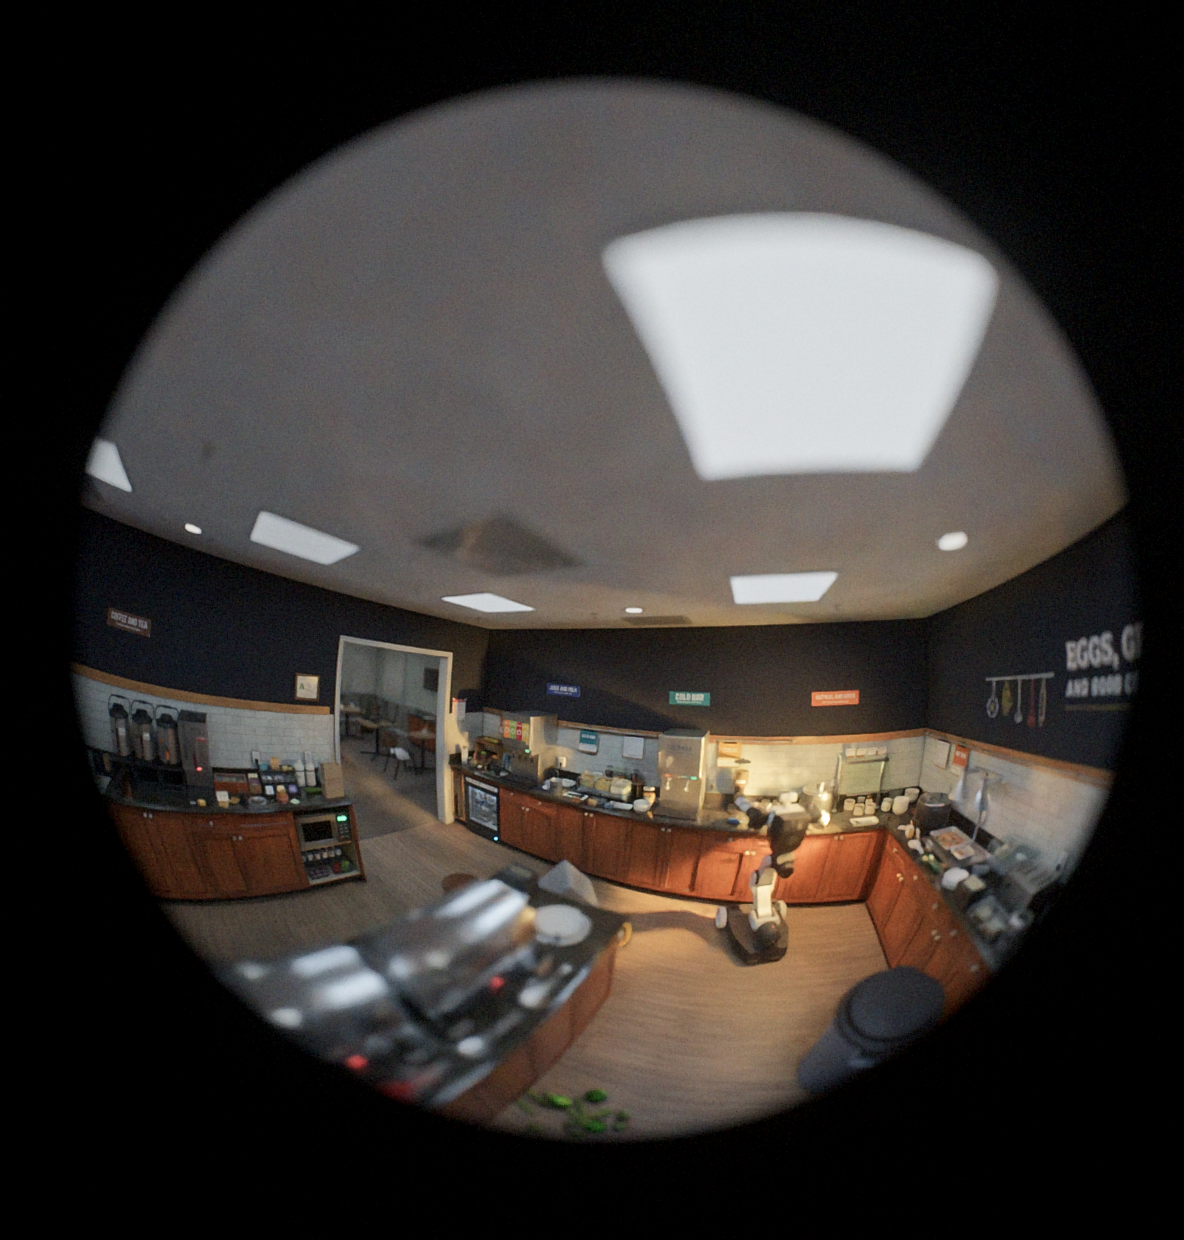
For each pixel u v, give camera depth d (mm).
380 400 497
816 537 1060
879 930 968
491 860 2718
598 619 3173
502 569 1635
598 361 464
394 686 7854
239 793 1030
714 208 163
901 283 153
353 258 171
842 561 1247
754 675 2971
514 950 719
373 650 8496
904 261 115
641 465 779
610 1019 826
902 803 1663
